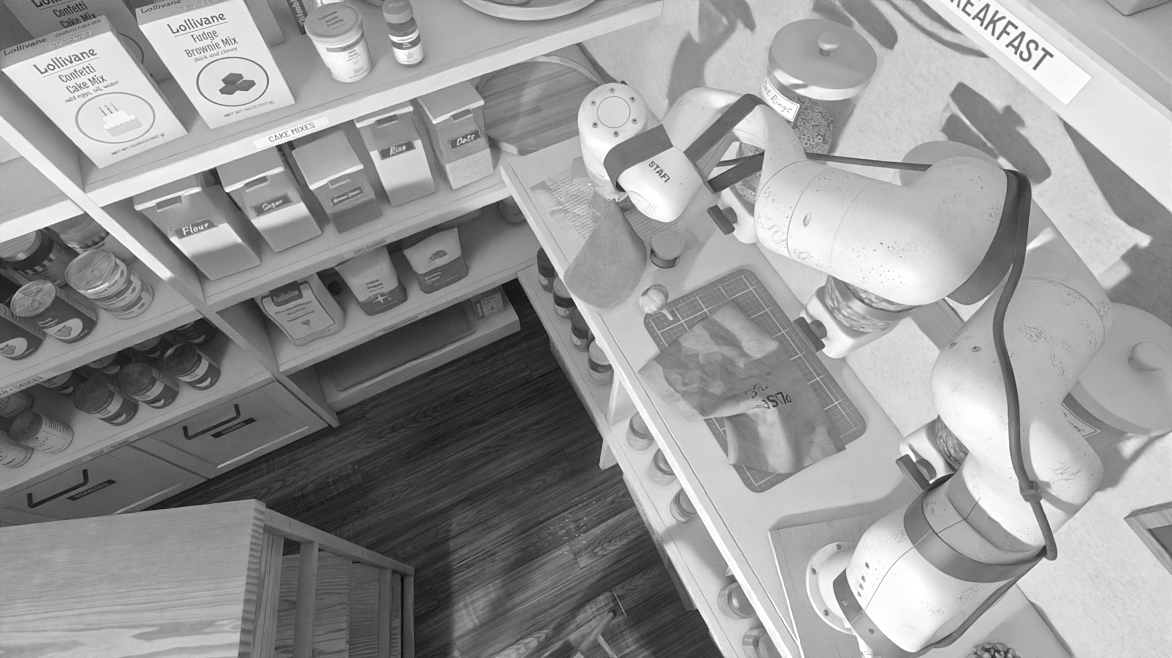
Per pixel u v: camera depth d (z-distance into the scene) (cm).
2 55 74.5
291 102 95.9
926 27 65.7
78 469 141.2
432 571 167.5
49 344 113.2
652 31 118.2
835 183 47.8
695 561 128.6
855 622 60.1
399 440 184.7
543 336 201.8
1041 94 29.6
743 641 119.1
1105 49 27.0
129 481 157.3
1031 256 46.8
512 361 197.5
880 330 77.8
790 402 98.7
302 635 95.1
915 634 53.9
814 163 51.1
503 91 142.7
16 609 73.9
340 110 96.6
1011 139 62.3
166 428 144.9
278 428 171.9
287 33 104.2
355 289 142.9
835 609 83.3
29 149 78.9
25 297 105.6
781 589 87.7
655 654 158.7
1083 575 76.4
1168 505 61.7
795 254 51.1
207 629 73.4
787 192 49.7
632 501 177.1
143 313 116.5
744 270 112.9
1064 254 45.7
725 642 121.4
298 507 175.0
